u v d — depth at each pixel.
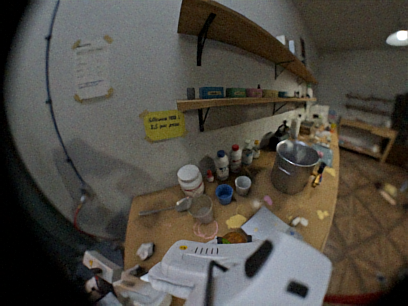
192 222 0.224
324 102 2.241
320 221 0.176
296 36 0.893
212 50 0.376
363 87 1.257
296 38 0.897
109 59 0.153
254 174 0.486
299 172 0.296
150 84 0.266
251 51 0.488
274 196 0.337
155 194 0.298
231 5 0.357
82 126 0.119
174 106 0.337
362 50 1.044
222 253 0.061
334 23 0.851
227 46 0.414
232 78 0.472
